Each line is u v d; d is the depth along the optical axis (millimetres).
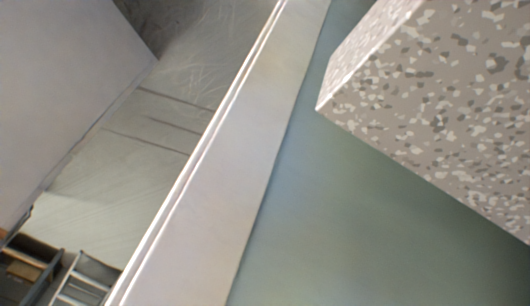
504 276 440
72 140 1012
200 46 1243
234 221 284
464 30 100
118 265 3250
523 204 142
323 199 362
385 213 396
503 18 96
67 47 1041
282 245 311
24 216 2309
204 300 243
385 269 354
